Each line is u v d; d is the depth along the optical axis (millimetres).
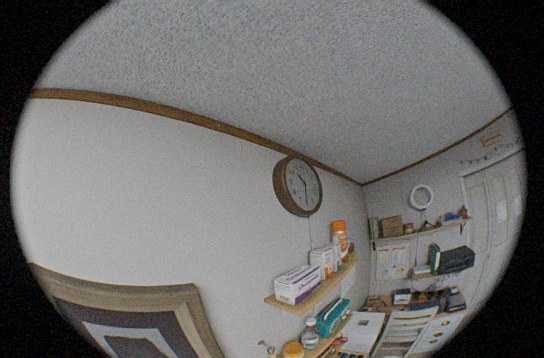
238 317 217
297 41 165
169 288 157
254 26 127
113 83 134
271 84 278
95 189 135
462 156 529
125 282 115
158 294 126
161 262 183
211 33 127
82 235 90
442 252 529
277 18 111
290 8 88
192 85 238
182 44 132
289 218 452
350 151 650
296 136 493
